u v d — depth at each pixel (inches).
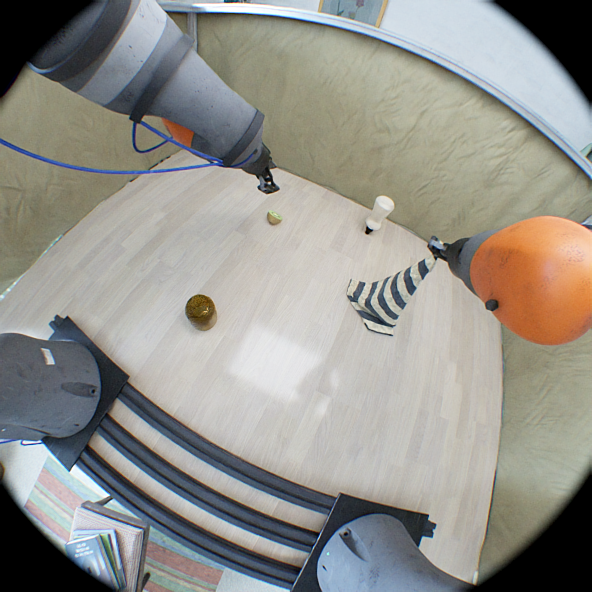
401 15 22.61
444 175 27.16
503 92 14.18
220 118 9.25
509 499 14.05
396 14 22.78
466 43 21.73
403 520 13.55
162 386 18.26
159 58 5.54
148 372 18.56
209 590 21.76
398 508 14.20
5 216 14.54
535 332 5.02
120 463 13.59
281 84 26.49
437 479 17.27
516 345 25.47
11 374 7.23
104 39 3.65
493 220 27.25
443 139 23.20
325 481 16.49
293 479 16.25
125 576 15.18
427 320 27.95
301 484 16.09
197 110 8.27
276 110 30.49
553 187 18.17
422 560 7.98
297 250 29.58
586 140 20.87
